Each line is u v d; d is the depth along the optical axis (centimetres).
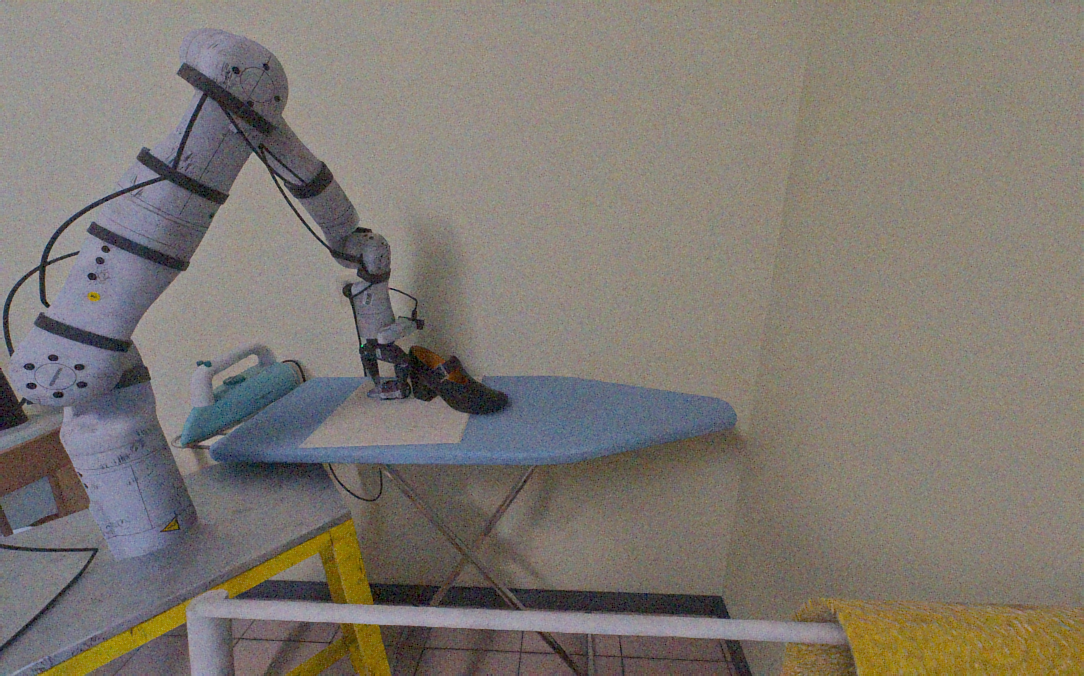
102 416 53.1
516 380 97.2
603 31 78.2
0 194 97.6
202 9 81.5
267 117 51.0
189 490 70.3
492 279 96.4
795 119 81.0
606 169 86.5
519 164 87.4
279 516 63.3
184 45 47.6
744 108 80.9
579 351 101.2
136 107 88.8
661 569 123.8
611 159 85.8
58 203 97.4
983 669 13.0
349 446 72.4
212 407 81.2
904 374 55.5
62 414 119.3
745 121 81.7
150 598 50.4
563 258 93.6
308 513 63.7
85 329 46.9
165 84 86.8
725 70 79.0
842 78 67.3
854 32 64.4
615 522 118.8
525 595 129.5
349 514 64.1
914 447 54.0
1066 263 37.2
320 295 100.9
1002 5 42.4
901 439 56.1
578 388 91.7
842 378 68.2
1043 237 39.0
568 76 81.1
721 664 113.7
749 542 105.3
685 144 83.8
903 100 55.1
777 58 77.7
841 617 14.1
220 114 47.2
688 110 81.7
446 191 90.3
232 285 101.6
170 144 46.0
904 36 54.8
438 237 93.9
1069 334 37.0
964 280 46.8
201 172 48.3
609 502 116.5
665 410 80.6
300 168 60.9
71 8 83.1
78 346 46.9
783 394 87.4
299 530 60.4
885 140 58.3
